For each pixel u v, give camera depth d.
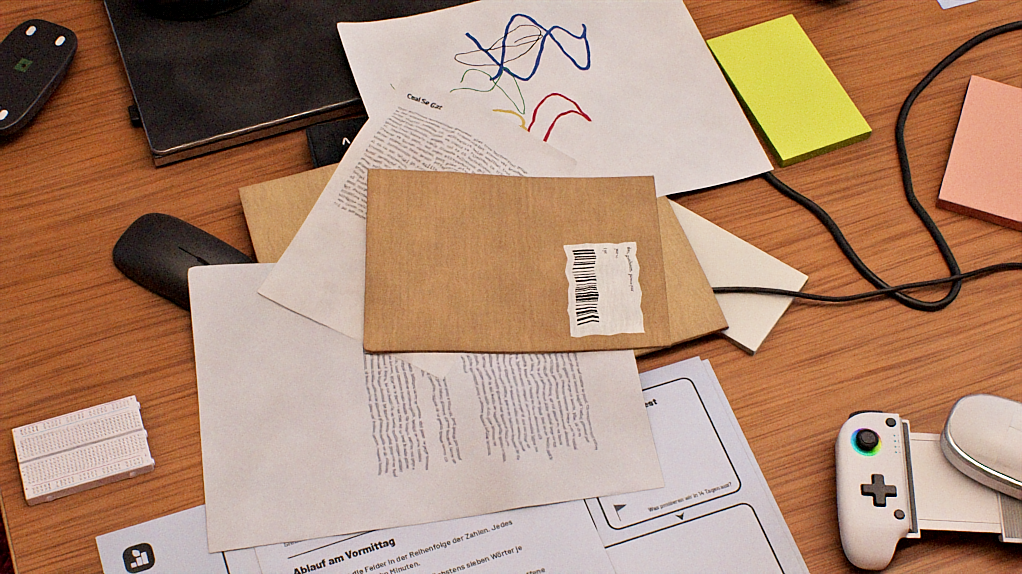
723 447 1.095
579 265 1.157
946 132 1.250
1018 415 1.049
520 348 1.122
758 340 1.135
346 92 1.233
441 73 1.243
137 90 1.230
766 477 1.084
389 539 1.052
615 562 1.047
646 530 1.060
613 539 1.056
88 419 1.087
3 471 1.075
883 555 1.028
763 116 1.242
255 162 1.221
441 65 1.248
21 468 1.066
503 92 1.236
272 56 1.251
